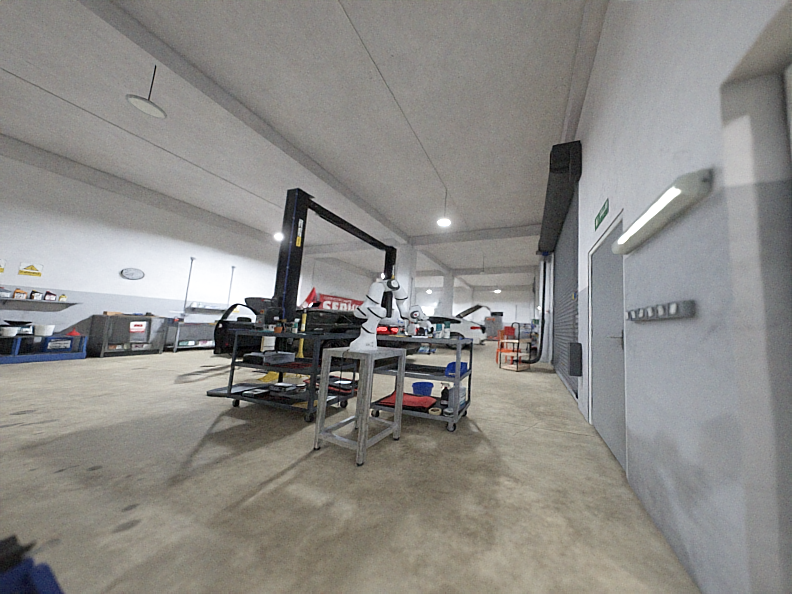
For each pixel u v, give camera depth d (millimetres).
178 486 1157
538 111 3168
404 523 988
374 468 1358
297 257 4087
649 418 1100
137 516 975
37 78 2963
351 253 8767
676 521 890
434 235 7499
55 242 4388
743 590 616
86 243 4696
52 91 3129
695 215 827
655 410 1051
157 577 750
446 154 4017
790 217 651
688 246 860
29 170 4146
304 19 2292
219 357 5078
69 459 1340
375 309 1655
